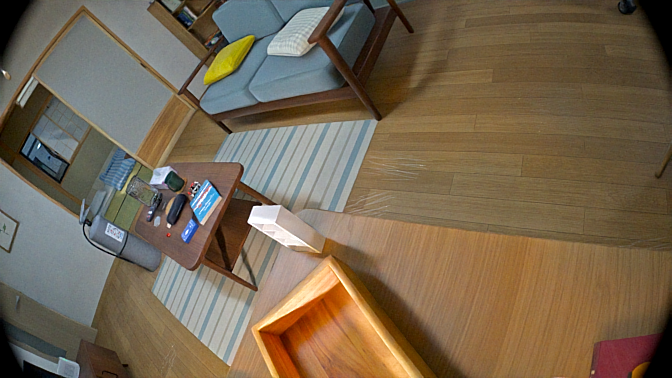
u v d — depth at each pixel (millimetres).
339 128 1752
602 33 1043
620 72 918
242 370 427
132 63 2726
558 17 1257
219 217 1234
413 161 1368
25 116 3302
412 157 1382
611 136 866
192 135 3068
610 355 171
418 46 1762
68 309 2261
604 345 180
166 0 2712
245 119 2496
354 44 1501
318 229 489
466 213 1112
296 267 475
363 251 425
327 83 1466
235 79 1952
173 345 1638
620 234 718
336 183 1551
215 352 1423
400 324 345
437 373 291
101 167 4648
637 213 699
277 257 507
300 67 1494
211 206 1255
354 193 1464
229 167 1365
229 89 1920
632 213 713
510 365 252
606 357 173
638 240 663
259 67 1871
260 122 2317
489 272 317
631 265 216
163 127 3140
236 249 1456
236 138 2400
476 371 269
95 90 2449
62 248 2262
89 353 1488
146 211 1744
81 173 4337
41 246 2067
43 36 1817
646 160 732
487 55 1423
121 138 2759
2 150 2988
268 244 1601
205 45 3136
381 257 406
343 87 1494
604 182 827
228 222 1600
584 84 1023
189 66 3255
